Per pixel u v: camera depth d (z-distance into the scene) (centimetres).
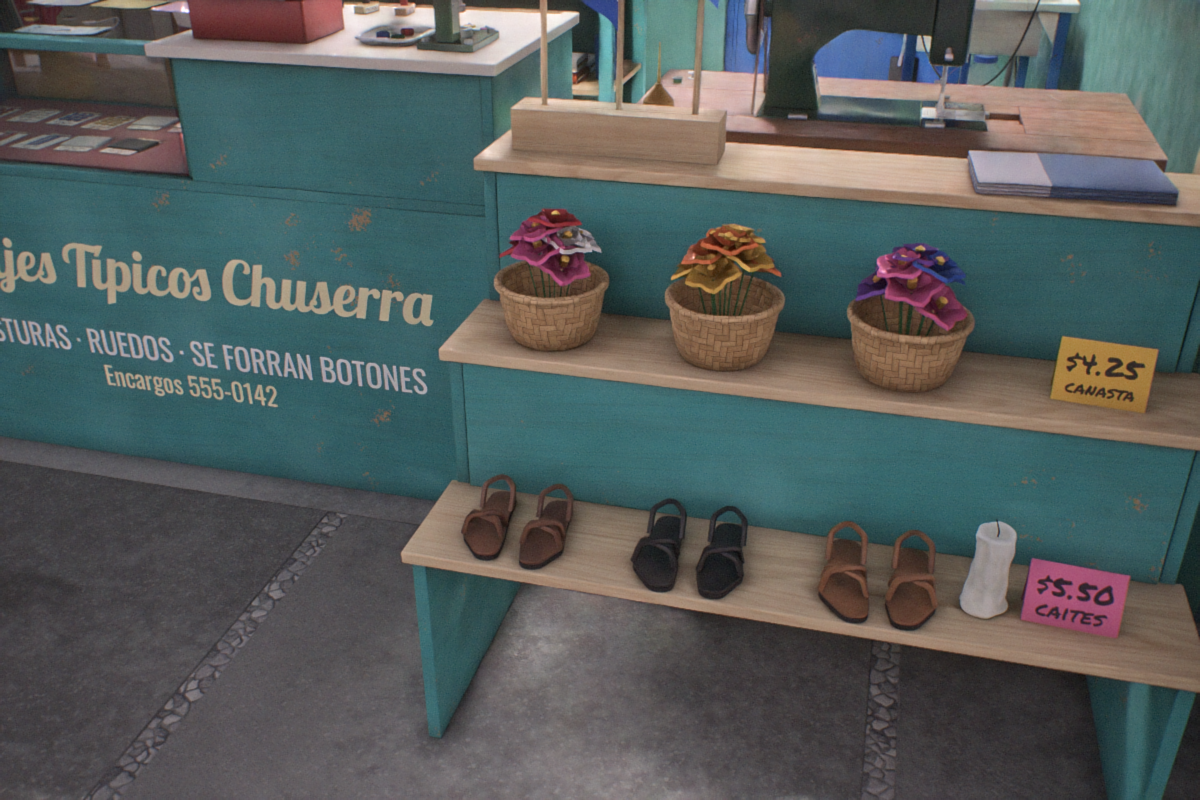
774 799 156.8
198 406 227.5
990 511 145.5
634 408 152.0
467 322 163.0
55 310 225.4
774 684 177.1
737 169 154.6
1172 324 145.6
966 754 164.1
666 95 189.2
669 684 177.1
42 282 223.0
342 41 193.7
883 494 148.4
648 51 482.2
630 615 192.0
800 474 150.2
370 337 209.1
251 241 206.1
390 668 180.3
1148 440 135.4
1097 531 143.0
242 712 171.7
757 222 153.4
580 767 161.9
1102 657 132.2
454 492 163.6
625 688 176.3
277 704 173.2
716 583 142.5
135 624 190.0
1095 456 138.4
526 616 191.8
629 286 162.7
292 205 200.4
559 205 159.7
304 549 209.3
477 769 161.6
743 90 205.7
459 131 185.8
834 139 177.5
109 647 184.8
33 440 243.8
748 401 147.2
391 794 157.6
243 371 220.4
